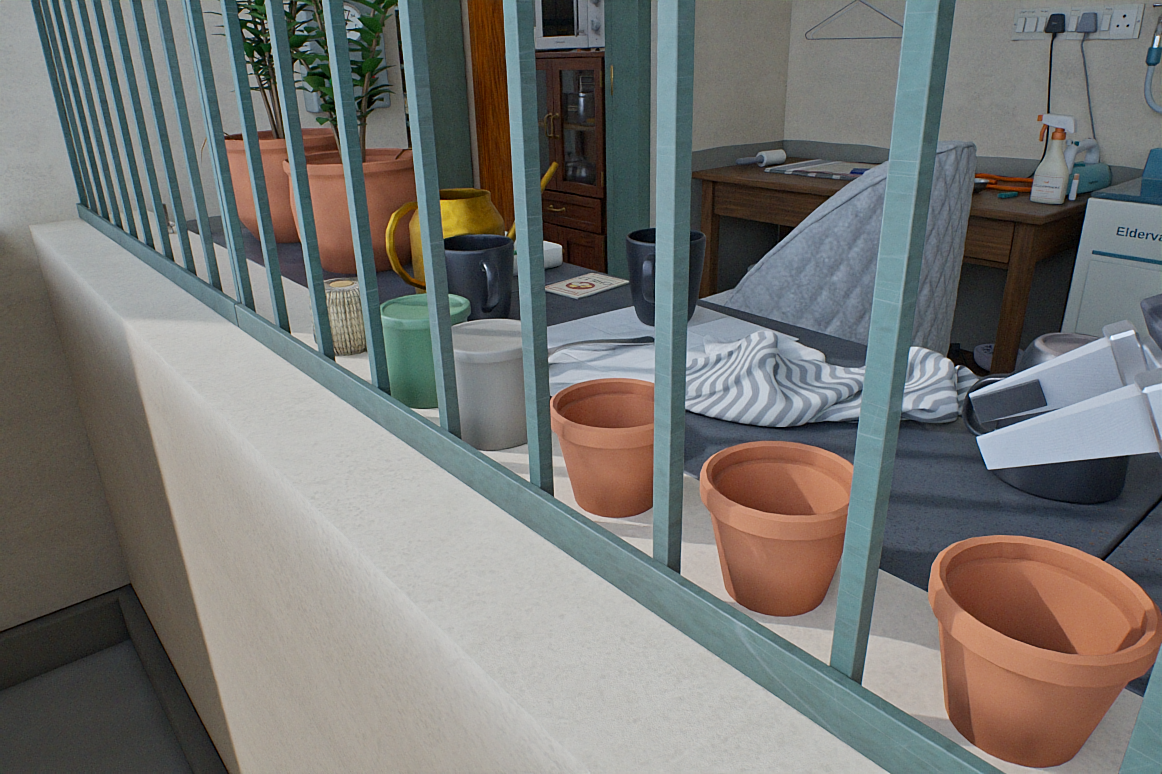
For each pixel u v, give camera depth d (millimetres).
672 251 377
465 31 4580
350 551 536
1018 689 328
